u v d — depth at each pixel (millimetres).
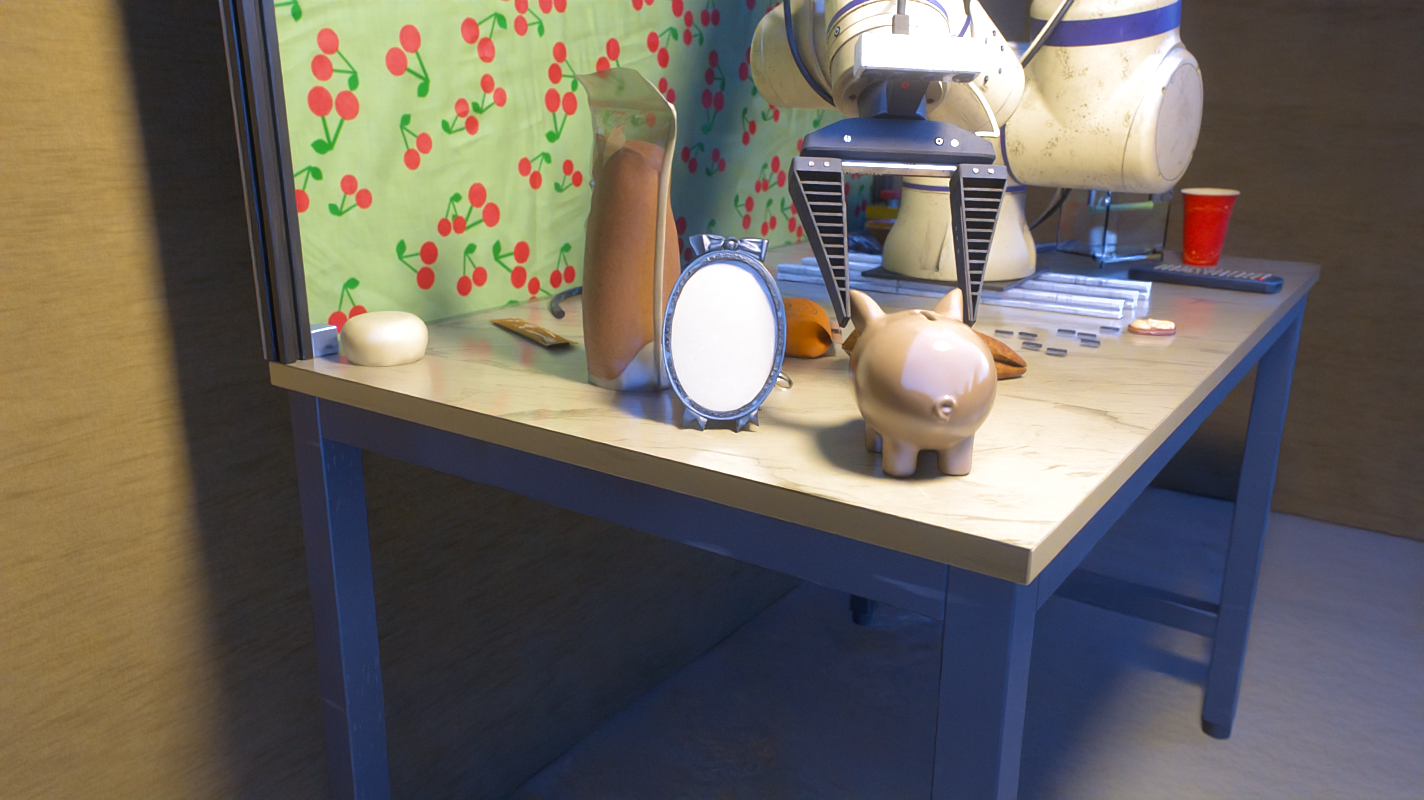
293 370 1023
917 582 704
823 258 807
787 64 1061
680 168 1528
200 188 1126
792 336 1069
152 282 1102
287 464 1268
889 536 696
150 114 1072
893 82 808
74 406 1062
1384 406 2687
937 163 848
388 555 1418
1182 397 958
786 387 963
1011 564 652
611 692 1892
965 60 783
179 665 1202
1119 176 1222
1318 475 2806
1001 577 658
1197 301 1382
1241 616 1814
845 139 830
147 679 1174
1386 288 2626
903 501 712
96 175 1041
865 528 705
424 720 1527
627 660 1915
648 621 1948
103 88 1034
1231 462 2916
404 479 1417
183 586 1188
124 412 1102
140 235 1084
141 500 1133
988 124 1021
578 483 859
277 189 995
